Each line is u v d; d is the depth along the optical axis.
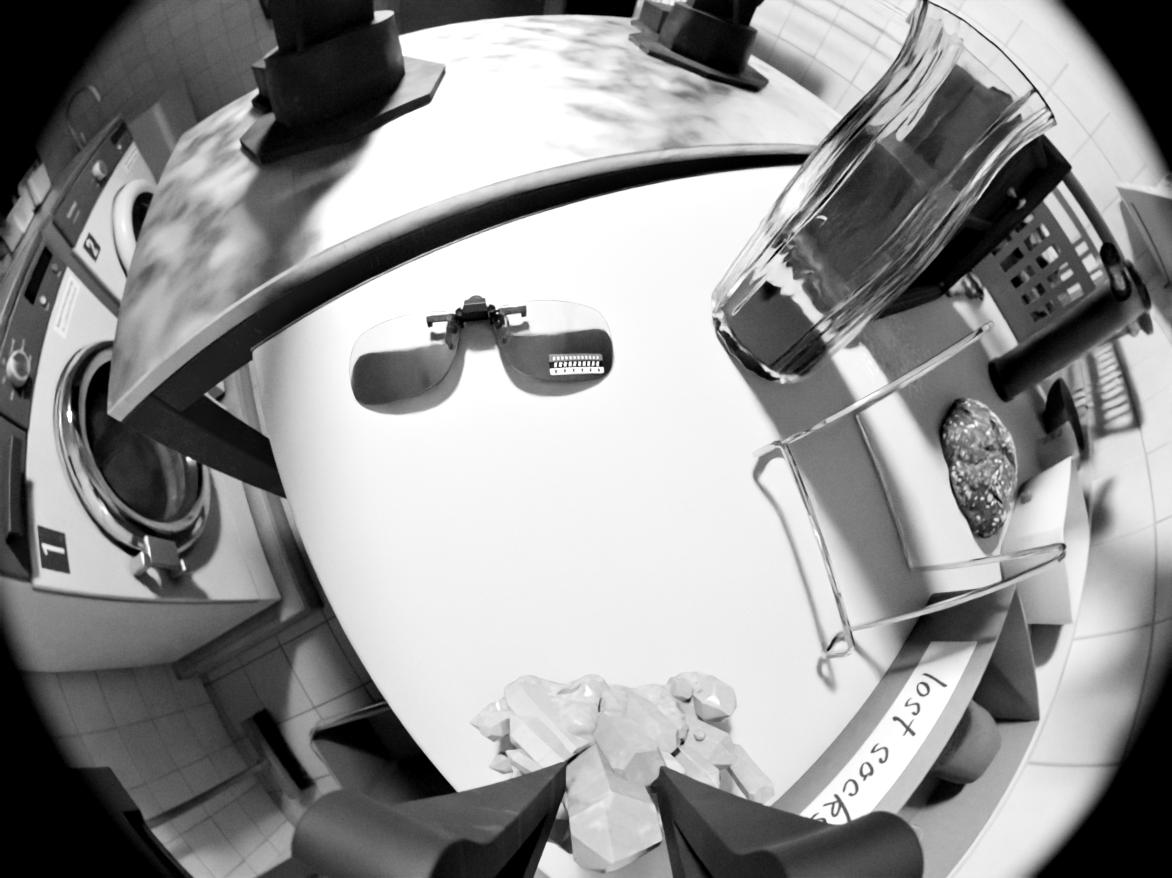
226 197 0.176
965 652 0.118
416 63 0.259
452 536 0.155
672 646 0.154
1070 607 0.119
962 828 0.069
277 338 0.169
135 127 0.366
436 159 0.209
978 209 0.164
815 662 0.158
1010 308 0.345
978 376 0.278
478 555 0.154
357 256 0.194
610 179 0.260
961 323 0.305
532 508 0.166
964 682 0.103
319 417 0.161
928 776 0.128
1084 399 0.305
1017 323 0.342
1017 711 0.109
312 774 0.619
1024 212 0.160
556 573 0.158
